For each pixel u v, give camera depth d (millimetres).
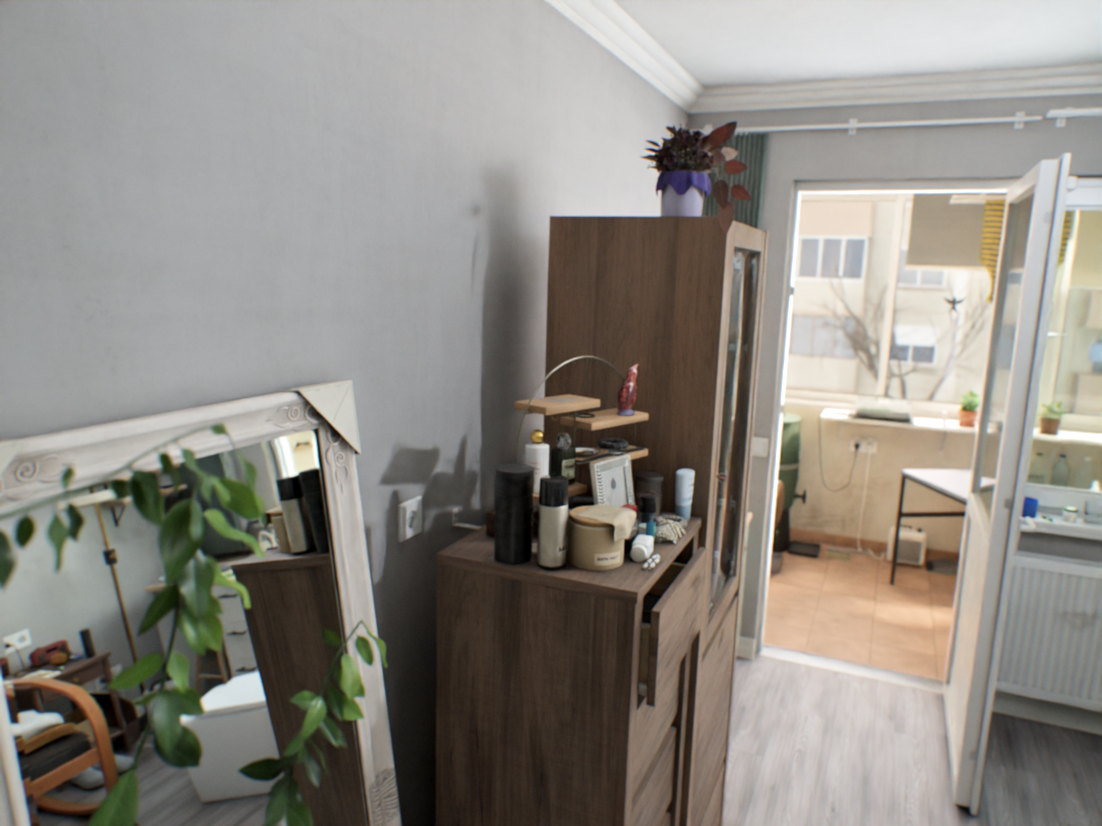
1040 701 3376
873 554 5378
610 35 2524
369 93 1509
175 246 1143
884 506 5395
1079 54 2782
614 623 1477
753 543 3775
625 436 1957
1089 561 3199
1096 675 3193
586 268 1930
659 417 1915
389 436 1683
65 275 998
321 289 1440
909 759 3085
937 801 2841
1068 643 3218
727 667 2436
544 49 2177
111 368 1069
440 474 1893
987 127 3139
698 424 1879
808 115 3391
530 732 1590
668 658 1594
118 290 1067
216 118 1187
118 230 1058
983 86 3084
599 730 1525
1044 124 3063
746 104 3460
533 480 1566
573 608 1507
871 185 3413
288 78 1313
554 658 1541
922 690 3609
